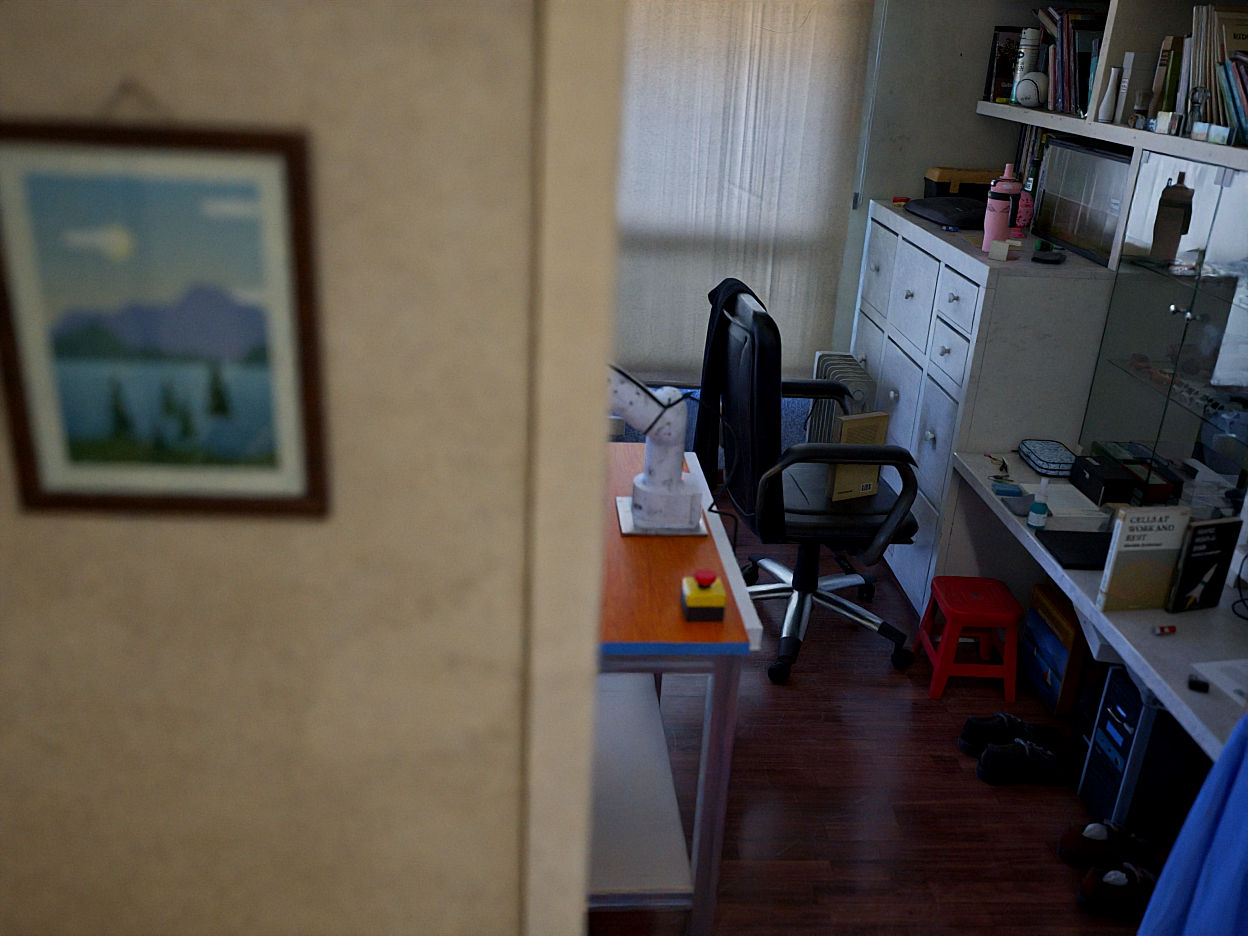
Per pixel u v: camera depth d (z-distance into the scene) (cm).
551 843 99.4
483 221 79.0
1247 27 265.8
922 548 339.7
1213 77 268.0
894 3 382.2
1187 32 302.3
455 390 83.8
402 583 90.0
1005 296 297.3
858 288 420.2
